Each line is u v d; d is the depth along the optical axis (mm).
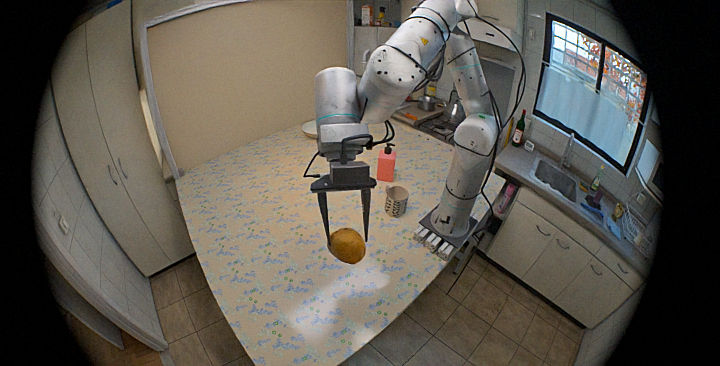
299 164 1268
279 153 1361
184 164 1207
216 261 766
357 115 510
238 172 1215
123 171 1031
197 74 1030
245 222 932
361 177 436
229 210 985
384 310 648
